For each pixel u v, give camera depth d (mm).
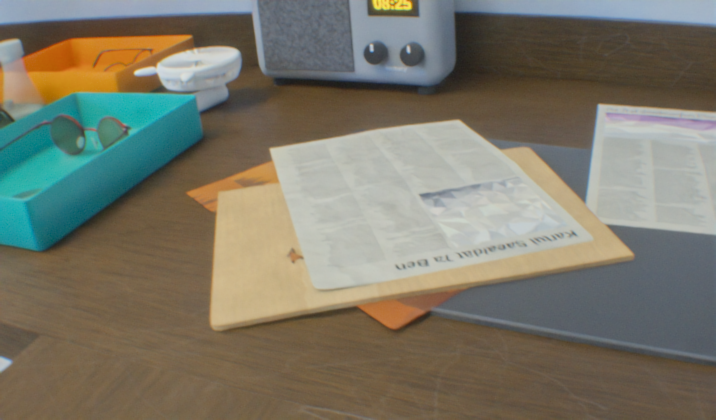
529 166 619
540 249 491
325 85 913
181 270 520
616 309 428
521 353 406
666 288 443
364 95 862
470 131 719
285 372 407
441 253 497
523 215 538
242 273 498
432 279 468
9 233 564
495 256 488
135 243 563
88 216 607
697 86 806
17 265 544
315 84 921
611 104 776
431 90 845
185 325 456
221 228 566
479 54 896
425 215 550
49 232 563
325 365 410
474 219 538
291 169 668
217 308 463
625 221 525
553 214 536
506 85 860
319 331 441
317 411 376
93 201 611
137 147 663
